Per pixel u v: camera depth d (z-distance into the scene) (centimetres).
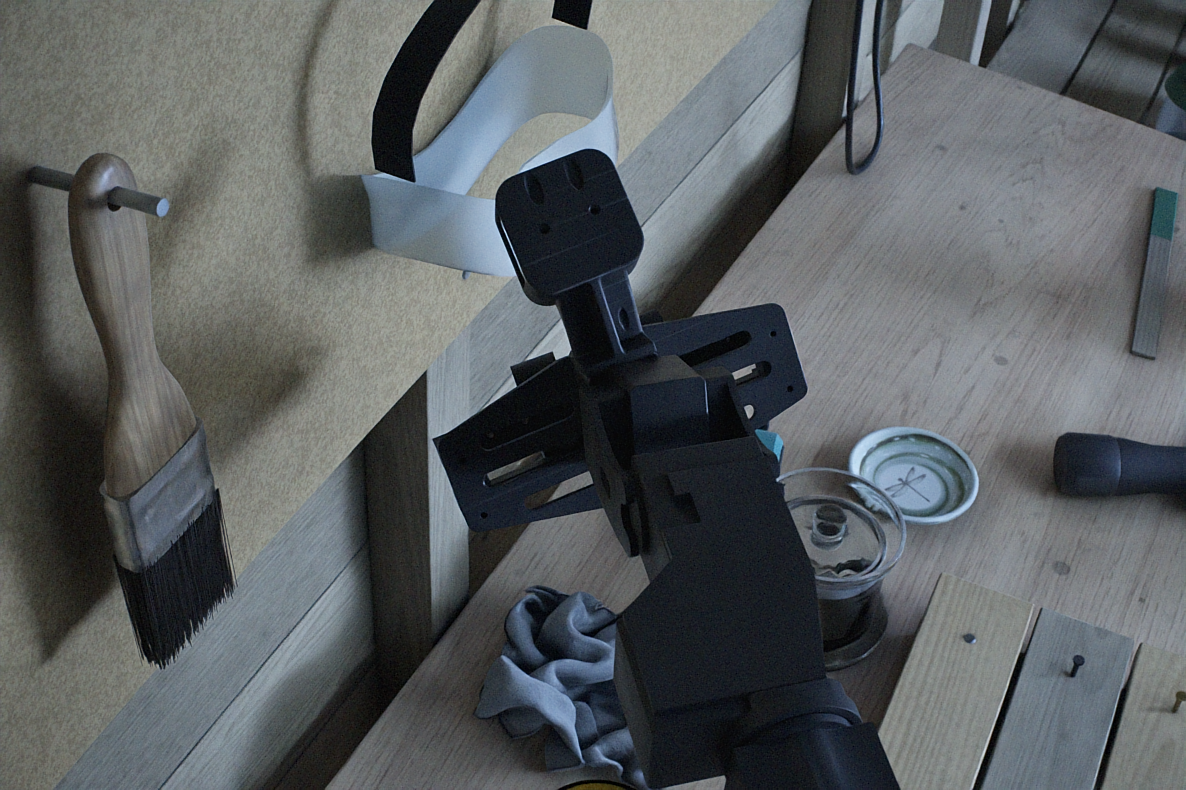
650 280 140.4
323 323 77.4
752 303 137.8
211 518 64.9
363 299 80.2
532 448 67.5
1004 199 151.9
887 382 132.3
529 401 66.9
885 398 131.0
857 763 50.5
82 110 54.9
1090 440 122.6
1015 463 127.0
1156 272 145.4
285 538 96.5
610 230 62.3
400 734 104.7
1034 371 134.9
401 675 115.4
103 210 52.2
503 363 117.6
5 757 64.5
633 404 60.8
